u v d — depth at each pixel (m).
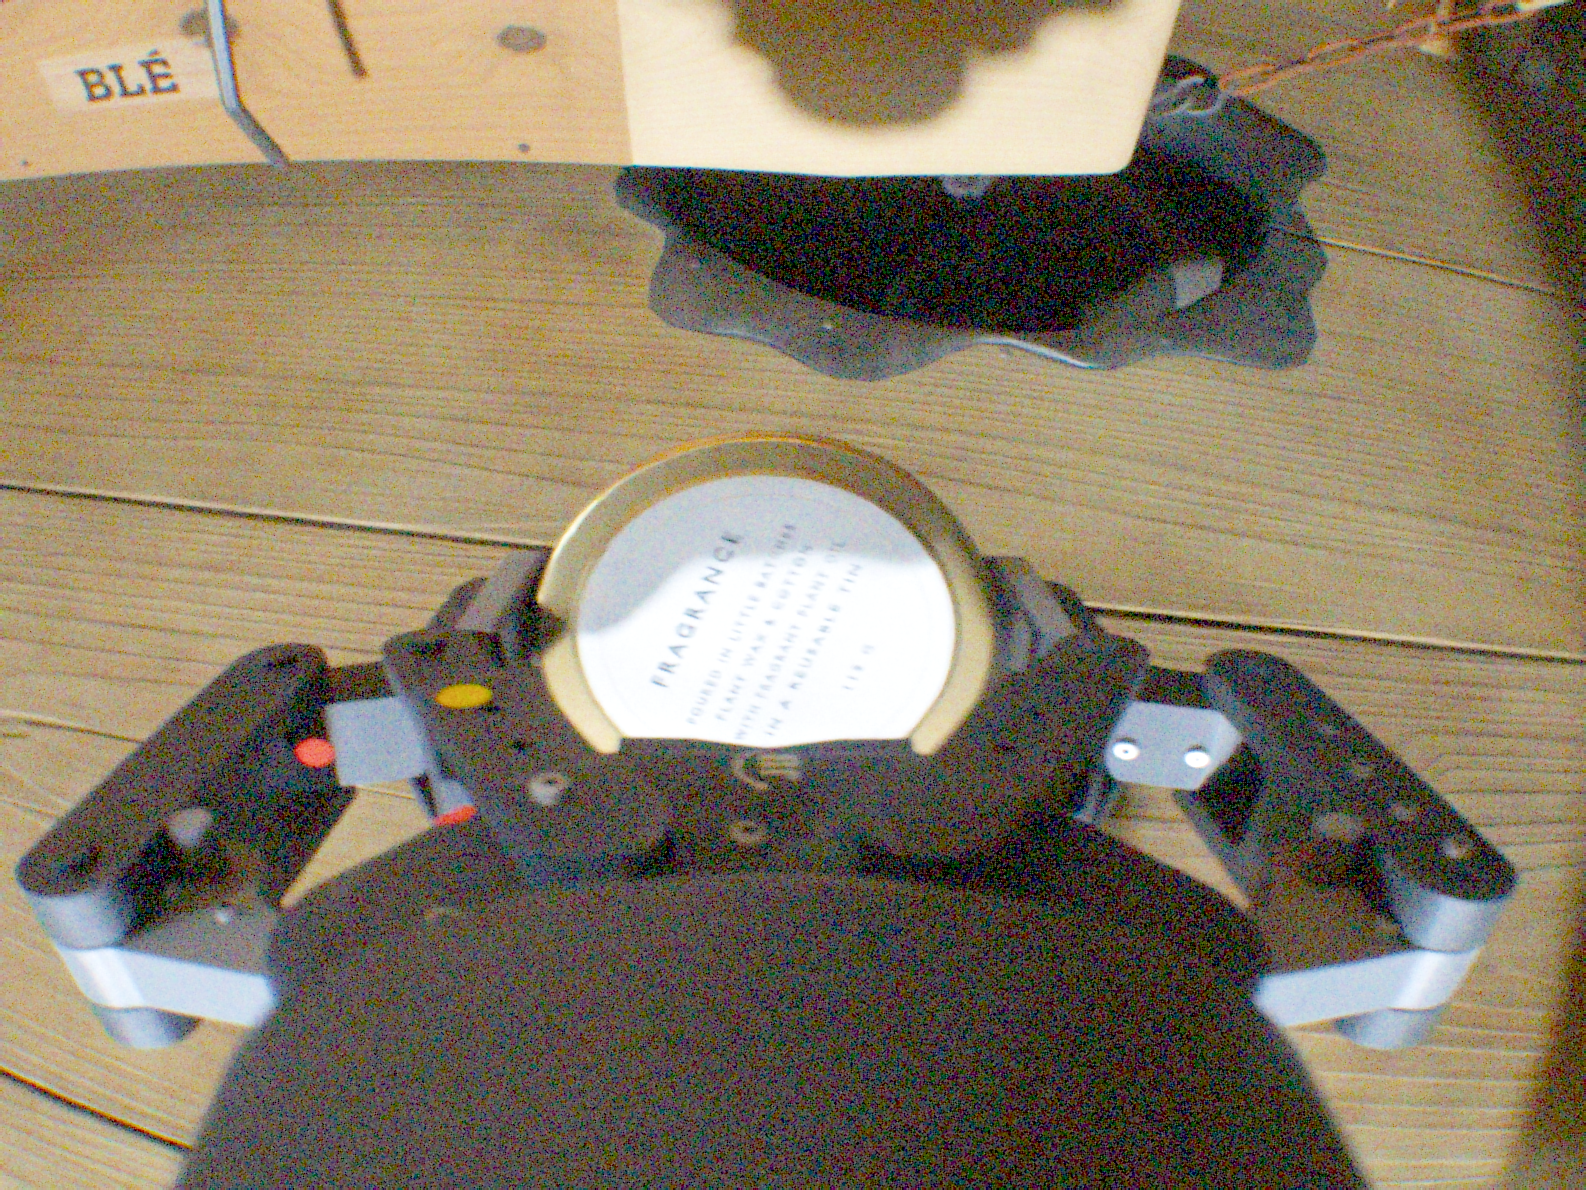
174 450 0.375
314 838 0.118
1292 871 0.096
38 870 0.076
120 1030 0.080
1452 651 0.341
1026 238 0.677
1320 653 0.339
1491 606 0.352
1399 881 0.085
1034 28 0.341
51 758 0.300
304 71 0.361
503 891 0.083
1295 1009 0.084
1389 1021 0.086
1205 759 0.128
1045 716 0.105
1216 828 0.124
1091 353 0.408
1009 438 0.387
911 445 0.384
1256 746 0.115
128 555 0.347
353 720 0.123
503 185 0.471
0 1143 0.219
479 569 0.348
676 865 0.087
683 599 0.149
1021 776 0.094
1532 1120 0.243
